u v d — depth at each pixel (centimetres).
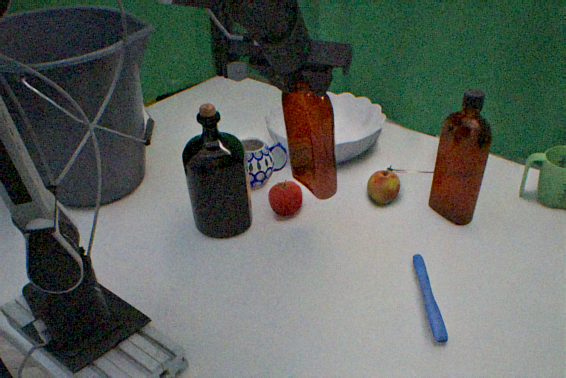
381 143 117.8
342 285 86.2
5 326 82.7
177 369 73.8
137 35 88.8
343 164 112.2
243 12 52.8
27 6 106.5
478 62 105.5
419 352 75.9
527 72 100.1
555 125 102.1
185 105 134.9
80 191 100.3
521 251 90.4
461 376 72.7
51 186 66.1
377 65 120.7
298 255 91.9
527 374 72.5
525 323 79.0
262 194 105.5
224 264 91.0
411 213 99.2
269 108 131.9
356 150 108.2
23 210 59.3
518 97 103.6
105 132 93.3
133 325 75.0
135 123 98.1
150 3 125.7
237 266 90.5
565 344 75.9
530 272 86.7
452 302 82.6
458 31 103.9
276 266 90.1
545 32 94.8
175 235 97.3
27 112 87.2
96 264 92.3
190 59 139.1
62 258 62.7
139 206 104.2
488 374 72.7
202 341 78.9
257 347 77.7
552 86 99.6
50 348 72.6
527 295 83.0
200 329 80.7
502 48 99.9
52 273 63.5
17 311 78.8
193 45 137.5
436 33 106.3
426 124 119.1
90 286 69.5
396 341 77.5
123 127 95.5
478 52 104.4
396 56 115.4
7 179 56.5
